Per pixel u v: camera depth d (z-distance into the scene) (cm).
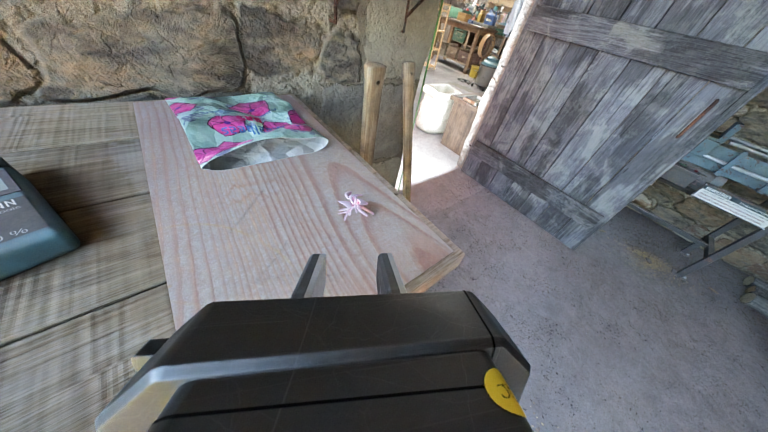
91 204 22.4
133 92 38.1
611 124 115.4
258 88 49.4
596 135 121.1
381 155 84.2
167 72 38.7
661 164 107.1
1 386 13.1
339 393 5.4
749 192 155.5
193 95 42.6
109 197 23.2
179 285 18.5
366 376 5.8
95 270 18.2
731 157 129.1
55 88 33.2
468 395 5.6
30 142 26.4
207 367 5.5
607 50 106.4
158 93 39.9
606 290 131.8
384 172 91.5
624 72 106.2
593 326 113.6
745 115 147.2
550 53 124.0
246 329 6.5
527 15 129.8
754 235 124.3
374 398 5.3
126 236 20.7
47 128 28.5
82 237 19.9
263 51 45.6
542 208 154.7
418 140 223.3
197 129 31.7
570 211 140.6
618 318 119.7
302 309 7.4
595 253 153.1
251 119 36.4
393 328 7.0
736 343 122.5
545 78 129.4
